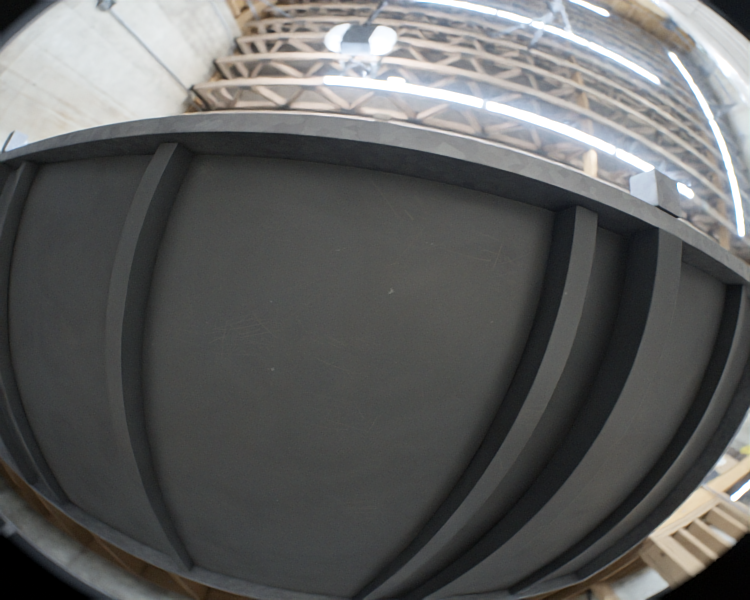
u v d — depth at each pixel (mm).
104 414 290
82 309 290
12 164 259
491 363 290
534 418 249
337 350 290
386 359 290
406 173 284
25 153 224
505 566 290
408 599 246
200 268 290
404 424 290
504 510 290
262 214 290
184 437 290
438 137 224
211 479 290
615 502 290
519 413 249
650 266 230
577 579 240
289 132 224
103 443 290
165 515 277
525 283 290
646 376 220
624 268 290
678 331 290
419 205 290
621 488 290
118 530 290
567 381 290
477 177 255
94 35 541
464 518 249
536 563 290
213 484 290
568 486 220
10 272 290
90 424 290
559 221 279
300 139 234
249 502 290
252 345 290
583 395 290
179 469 290
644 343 220
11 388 271
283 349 290
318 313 290
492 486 249
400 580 249
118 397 249
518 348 290
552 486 233
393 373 290
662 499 290
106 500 290
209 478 290
